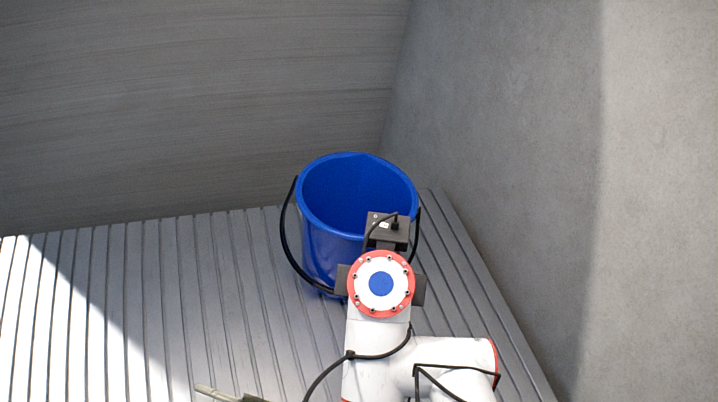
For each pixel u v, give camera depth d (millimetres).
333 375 1017
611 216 893
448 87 1448
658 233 781
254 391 963
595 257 949
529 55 1065
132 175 1763
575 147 969
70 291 1049
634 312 852
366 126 1965
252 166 1931
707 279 681
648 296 815
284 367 1013
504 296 1298
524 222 1177
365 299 550
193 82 1570
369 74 1779
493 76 1217
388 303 548
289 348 1047
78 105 1469
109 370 931
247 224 1298
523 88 1108
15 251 1088
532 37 1042
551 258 1091
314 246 1049
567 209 1019
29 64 1291
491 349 572
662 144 749
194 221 1277
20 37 1216
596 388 965
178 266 1156
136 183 1797
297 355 1042
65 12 1225
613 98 845
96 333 984
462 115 1394
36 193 1652
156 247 1182
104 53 1375
